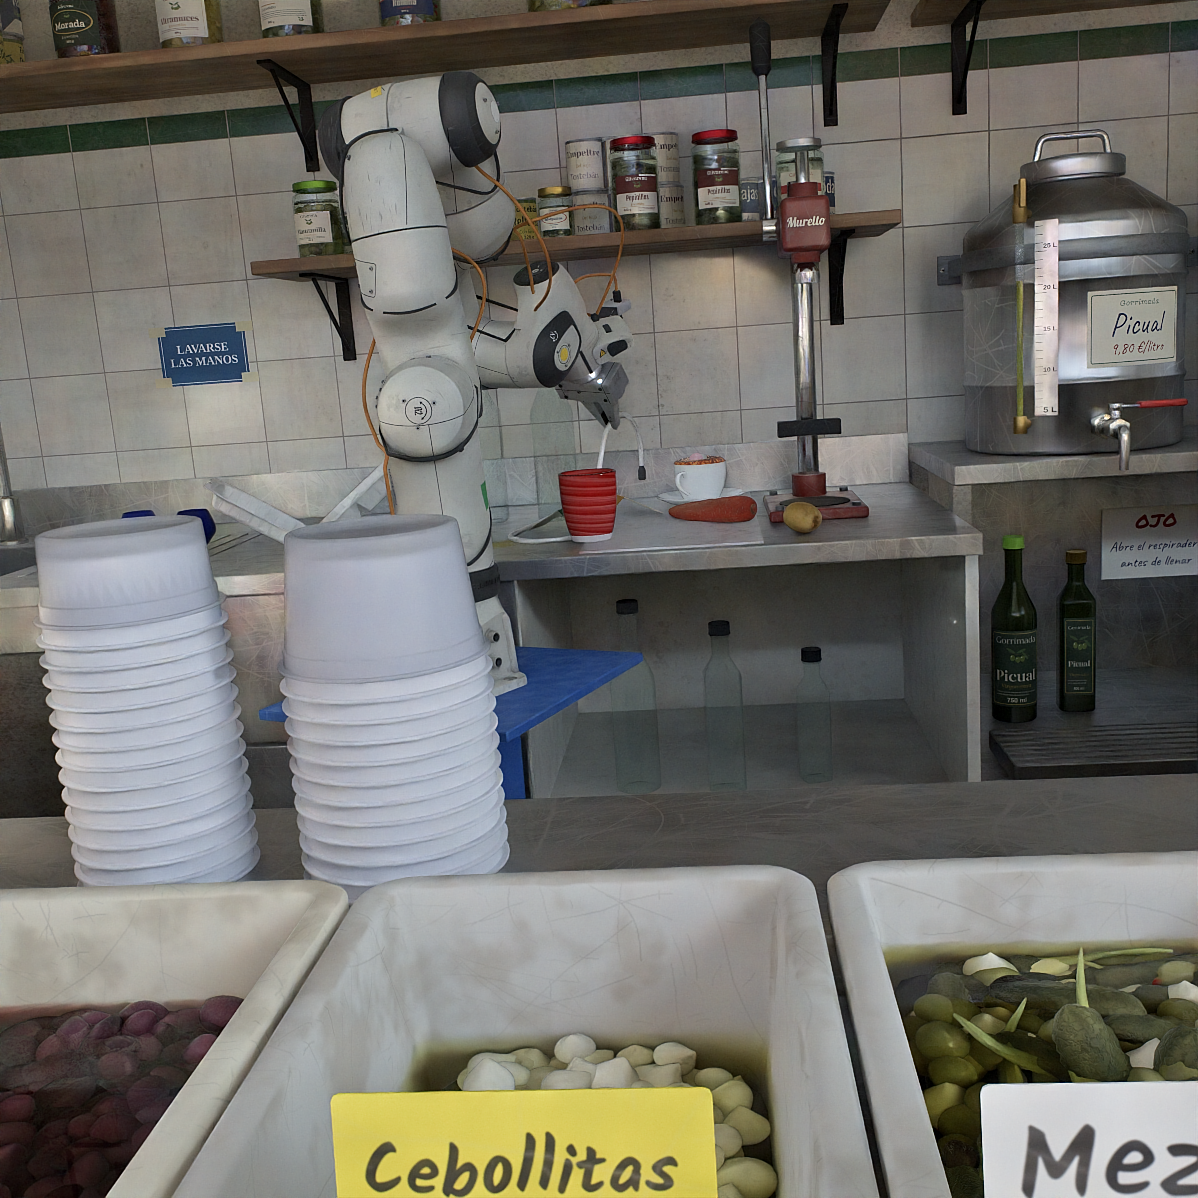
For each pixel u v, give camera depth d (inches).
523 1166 11.58
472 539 56.50
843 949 19.22
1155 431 73.19
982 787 29.56
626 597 92.63
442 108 54.66
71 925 23.12
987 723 80.05
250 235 89.77
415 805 25.22
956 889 21.58
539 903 22.27
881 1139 14.71
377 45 77.86
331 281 88.22
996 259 73.66
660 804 29.96
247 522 77.70
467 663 25.68
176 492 93.65
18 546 88.89
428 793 25.26
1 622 71.45
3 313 92.42
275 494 93.05
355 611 24.51
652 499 88.59
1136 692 84.30
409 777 25.06
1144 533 88.09
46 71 78.97
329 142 56.44
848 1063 16.21
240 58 78.63
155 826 25.91
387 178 53.02
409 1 79.37
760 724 88.65
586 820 29.28
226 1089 16.76
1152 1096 11.02
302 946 20.46
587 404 77.15
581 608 93.08
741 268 87.44
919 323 87.22
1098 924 21.42
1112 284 70.88
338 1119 11.75
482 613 56.94
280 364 91.51
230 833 27.22
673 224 84.25
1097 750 70.34
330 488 92.61
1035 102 83.68
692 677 93.47
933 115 84.37
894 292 86.93
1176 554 88.21
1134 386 72.16
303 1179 16.84
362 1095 11.71
